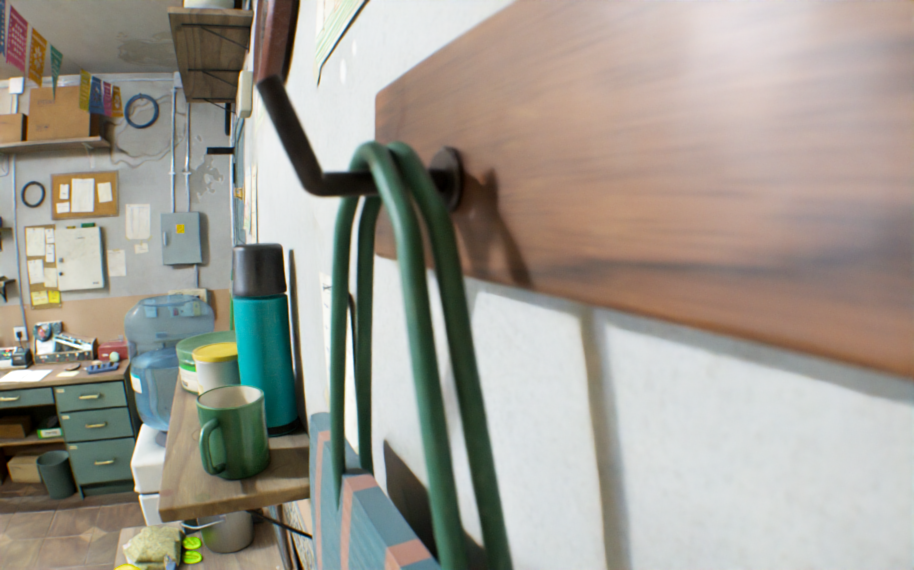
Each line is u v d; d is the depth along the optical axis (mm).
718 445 103
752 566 93
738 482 98
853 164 59
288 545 1430
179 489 466
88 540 1879
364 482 231
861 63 55
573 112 113
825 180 64
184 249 2779
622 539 132
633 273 101
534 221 131
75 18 1607
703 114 82
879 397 71
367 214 188
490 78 144
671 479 116
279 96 137
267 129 862
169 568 847
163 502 437
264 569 964
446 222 134
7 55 1015
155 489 1142
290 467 542
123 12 1681
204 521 983
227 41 1470
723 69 77
